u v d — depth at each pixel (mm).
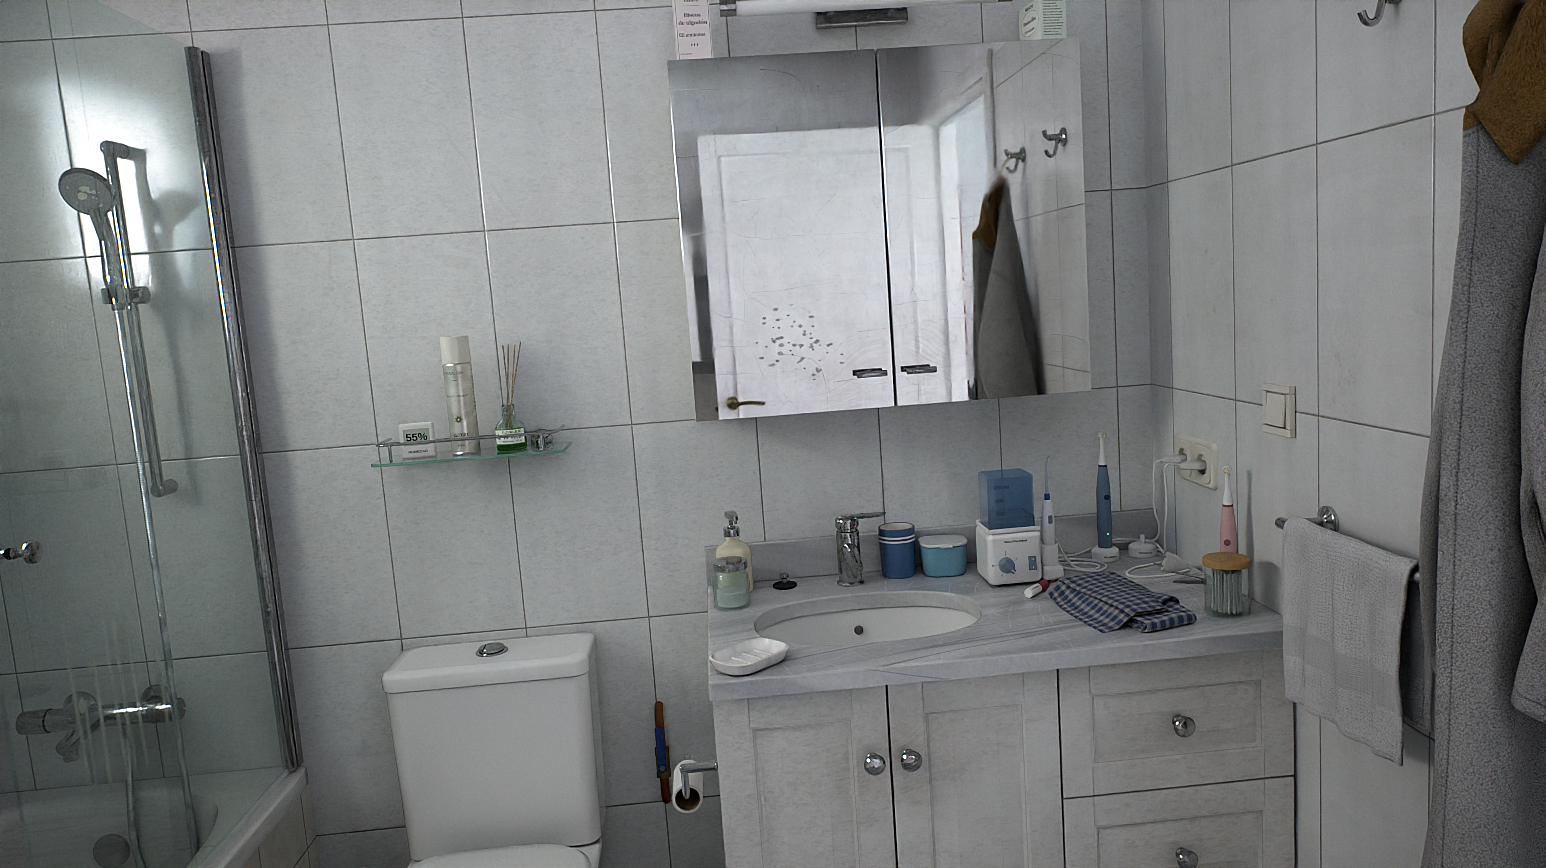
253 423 2033
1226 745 1714
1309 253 1572
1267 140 1663
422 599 2122
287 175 2006
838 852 1684
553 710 1979
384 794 2165
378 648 2128
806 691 1613
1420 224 1325
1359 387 1476
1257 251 1719
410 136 2013
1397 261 1374
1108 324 2155
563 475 2112
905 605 2011
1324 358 1555
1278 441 1700
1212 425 1922
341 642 2121
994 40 2070
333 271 2033
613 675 2169
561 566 2134
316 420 2065
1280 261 1653
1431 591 1166
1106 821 1707
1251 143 1711
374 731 2148
